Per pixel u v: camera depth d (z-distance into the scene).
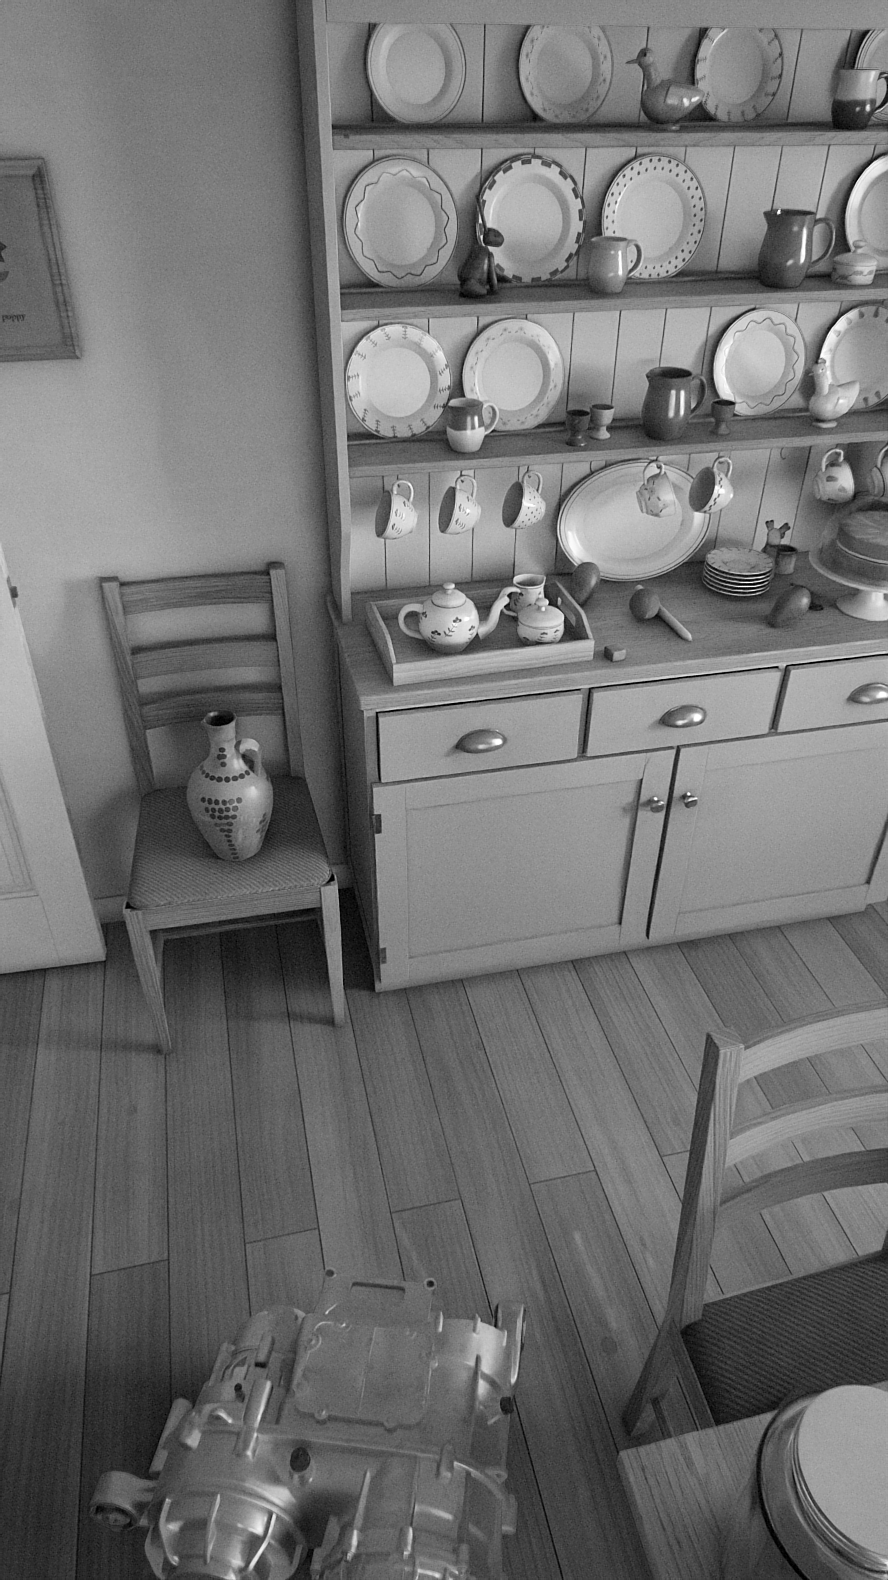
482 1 1.540
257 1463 1.431
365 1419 1.459
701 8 1.609
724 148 1.914
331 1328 1.578
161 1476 1.464
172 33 1.658
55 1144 2.121
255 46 1.692
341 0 1.500
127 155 1.737
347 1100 2.216
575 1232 1.976
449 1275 1.905
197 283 1.871
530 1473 1.643
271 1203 2.019
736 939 2.624
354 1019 2.398
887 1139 2.150
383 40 1.686
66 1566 1.538
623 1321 1.840
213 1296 1.869
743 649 2.067
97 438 1.984
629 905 2.398
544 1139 2.142
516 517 2.096
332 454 1.942
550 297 1.846
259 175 1.797
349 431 2.055
